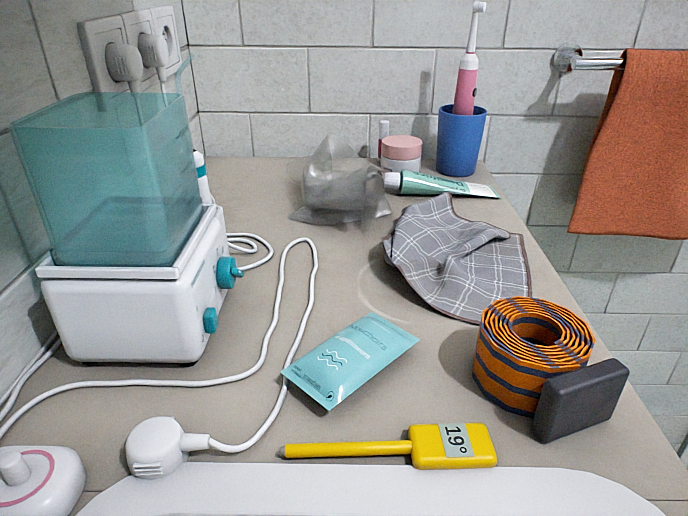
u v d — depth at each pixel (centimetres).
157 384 36.9
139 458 29.3
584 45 74.9
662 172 75.5
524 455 32.1
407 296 47.5
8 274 36.5
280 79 78.1
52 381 37.5
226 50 75.9
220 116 81.3
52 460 29.0
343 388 34.6
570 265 95.7
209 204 42.8
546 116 80.8
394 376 38.2
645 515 28.2
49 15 41.0
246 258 53.5
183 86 73.6
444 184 67.2
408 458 31.8
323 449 31.2
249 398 36.1
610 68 69.8
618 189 77.8
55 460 29.0
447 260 49.5
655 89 69.3
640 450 32.5
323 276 50.5
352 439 33.1
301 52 76.0
